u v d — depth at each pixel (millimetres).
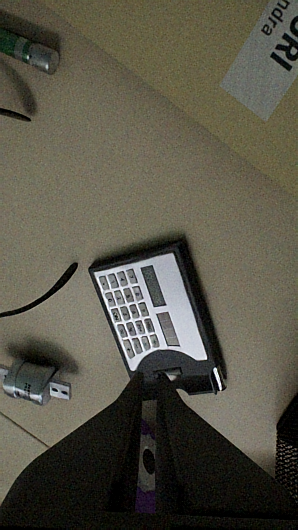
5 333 358
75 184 292
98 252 307
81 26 237
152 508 314
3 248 327
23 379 337
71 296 327
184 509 85
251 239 274
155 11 225
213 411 331
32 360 361
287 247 270
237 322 298
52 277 325
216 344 309
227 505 81
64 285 325
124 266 293
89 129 276
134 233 294
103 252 306
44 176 296
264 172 240
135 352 317
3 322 354
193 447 102
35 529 72
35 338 351
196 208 276
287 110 225
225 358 311
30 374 338
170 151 268
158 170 274
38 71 271
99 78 263
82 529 72
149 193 281
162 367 317
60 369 356
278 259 274
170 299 293
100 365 344
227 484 87
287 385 306
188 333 299
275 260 275
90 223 300
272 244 272
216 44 223
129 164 277
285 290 281
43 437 392
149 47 232
